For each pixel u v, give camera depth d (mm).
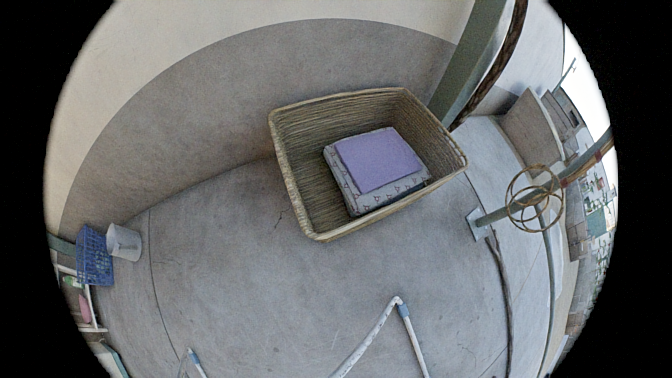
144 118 212
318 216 508
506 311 326
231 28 179
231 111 367
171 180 444
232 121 397
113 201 283
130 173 286
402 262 463
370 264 460
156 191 433
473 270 438
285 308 394
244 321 361
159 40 99
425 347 328
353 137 511
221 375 236
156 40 93
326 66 358
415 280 437
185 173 460
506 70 426
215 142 428
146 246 403
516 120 686
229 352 297
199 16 116
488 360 217
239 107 369
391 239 493
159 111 233
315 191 542
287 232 491
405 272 449
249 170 575
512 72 435
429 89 537
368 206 421
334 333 367
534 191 234
